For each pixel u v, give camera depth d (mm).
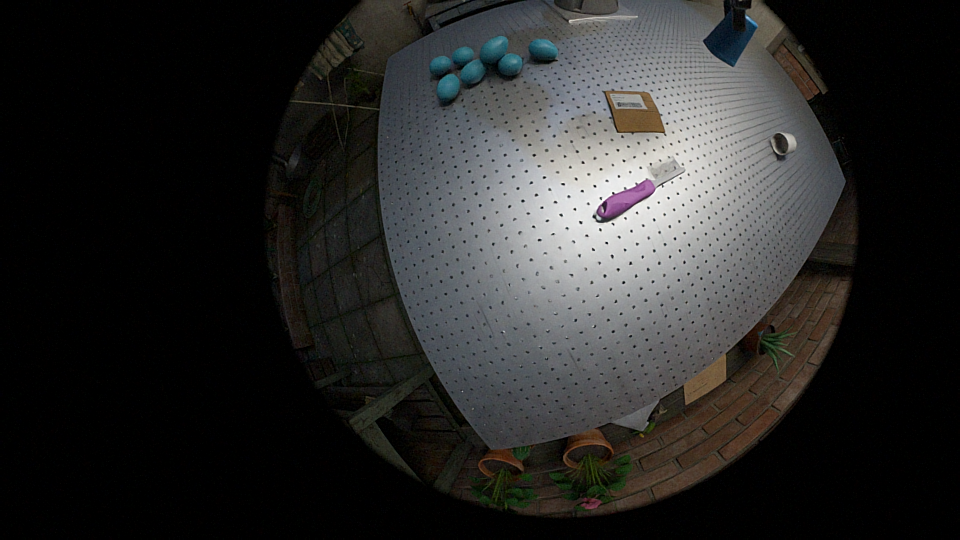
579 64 467
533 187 403
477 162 412
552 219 393
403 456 502
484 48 367
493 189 402
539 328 357
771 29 549
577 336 355
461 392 324
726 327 353
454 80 401
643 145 424
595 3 471
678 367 339
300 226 1121
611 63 471
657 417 532
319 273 1051
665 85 462
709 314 360
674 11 579
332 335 955
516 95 444
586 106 439
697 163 420
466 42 495
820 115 1583
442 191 400
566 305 366
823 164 457
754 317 354
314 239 1104
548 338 354
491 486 385
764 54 581
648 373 339
